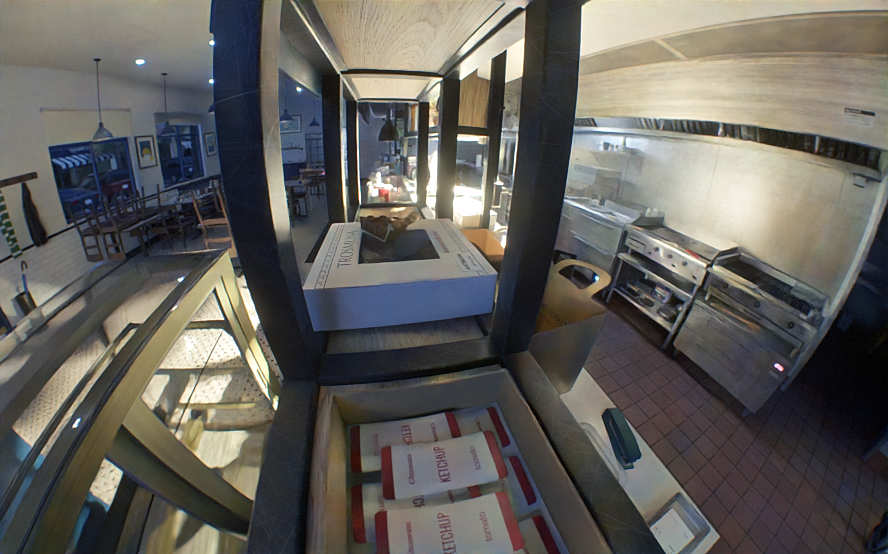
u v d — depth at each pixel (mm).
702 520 229
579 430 199
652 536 96
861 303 1276
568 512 100
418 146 907
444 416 184
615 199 3151
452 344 315
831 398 777
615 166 3240
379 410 177
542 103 193
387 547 89
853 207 654
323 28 242
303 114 7835
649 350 1869
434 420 179
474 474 134
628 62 1514
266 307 201
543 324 764
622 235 2368
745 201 1591
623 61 1524
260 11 117
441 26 262
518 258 253
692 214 2185
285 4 164
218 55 119
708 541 194
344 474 137
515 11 205
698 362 1471
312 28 232
